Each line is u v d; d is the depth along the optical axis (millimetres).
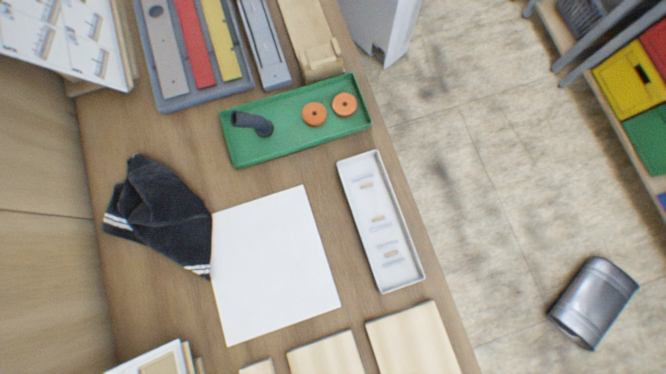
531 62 1613
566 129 1535
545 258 1405
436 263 573
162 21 665
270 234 581
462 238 1424
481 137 1526
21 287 437
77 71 547
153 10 683
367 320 553
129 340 546
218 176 608
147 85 649
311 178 607
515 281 1384
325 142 623
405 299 560
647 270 1394
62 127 606
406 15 1276
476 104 1563
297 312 553
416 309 541
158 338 547
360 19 1417
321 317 554
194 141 623
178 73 639
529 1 1691
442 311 556
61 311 483
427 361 524
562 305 1285
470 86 1584
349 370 521
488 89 1581
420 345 529
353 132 618
